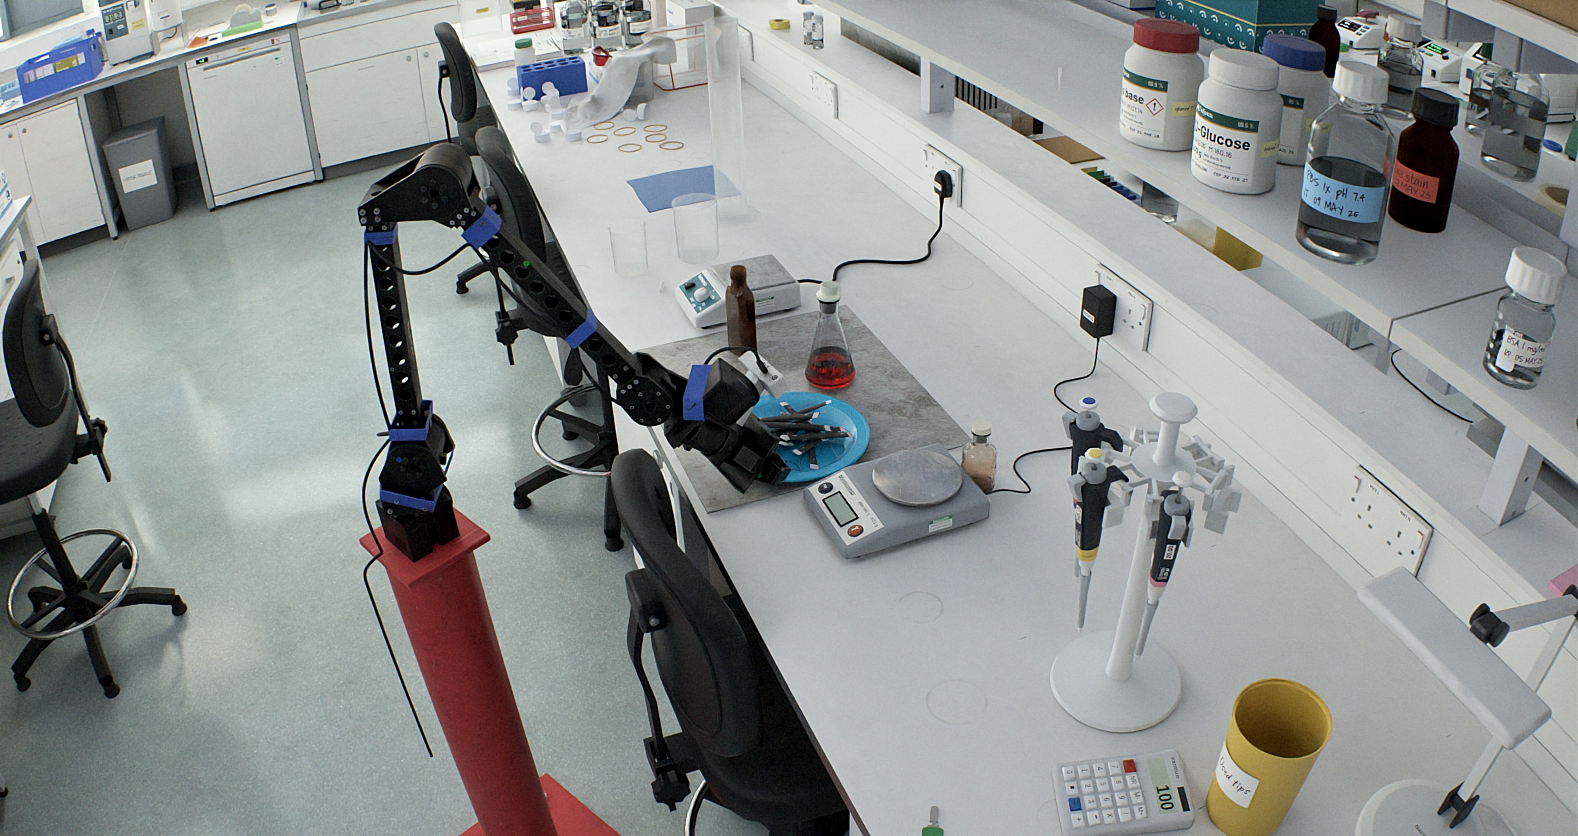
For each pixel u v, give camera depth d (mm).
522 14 3993
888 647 1317
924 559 1447
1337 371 1375
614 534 2875
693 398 1441
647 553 1319
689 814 1914
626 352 1427
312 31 4915
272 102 5025
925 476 1502
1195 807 1083
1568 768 983
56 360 2258
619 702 2436
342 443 3334
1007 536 1478
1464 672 698
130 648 2549
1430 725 1130
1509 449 1056
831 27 3812
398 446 1418
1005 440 1662
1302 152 1110
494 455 3253
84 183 4807
